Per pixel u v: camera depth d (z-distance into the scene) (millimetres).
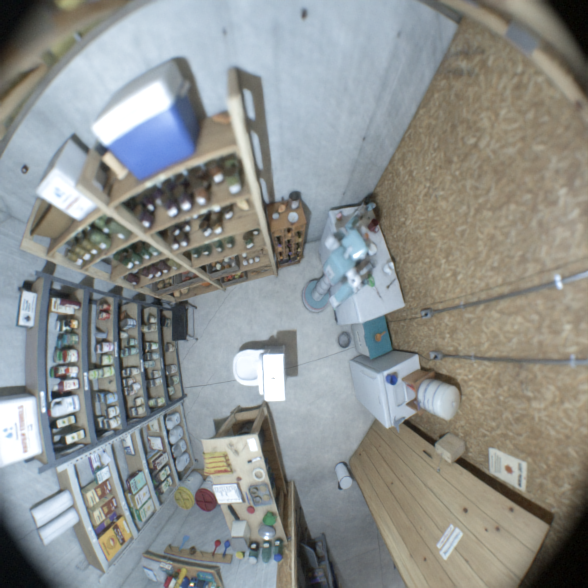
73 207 466
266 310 2234
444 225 882
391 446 1353
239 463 1080
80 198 462
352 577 1147
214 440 1122
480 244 644
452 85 484
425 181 944
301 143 997
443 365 1029
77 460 450
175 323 1919
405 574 375
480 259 660
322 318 2210
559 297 245
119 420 893
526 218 361
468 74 374
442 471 734
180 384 1892
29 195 364
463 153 599
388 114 839
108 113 291
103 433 841
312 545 1339
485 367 654
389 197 1399
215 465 1061
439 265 994
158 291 1681
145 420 1160
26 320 391
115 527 442
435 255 1017
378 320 1756
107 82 313
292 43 467
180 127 471
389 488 1021
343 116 850
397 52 485
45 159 331
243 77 562
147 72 349
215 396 1966
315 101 746
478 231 642
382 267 1475
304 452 1802
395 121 886
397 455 1211
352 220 1263
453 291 897
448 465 724
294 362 2083
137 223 775
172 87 368
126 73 334
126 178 586
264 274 2211
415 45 432
